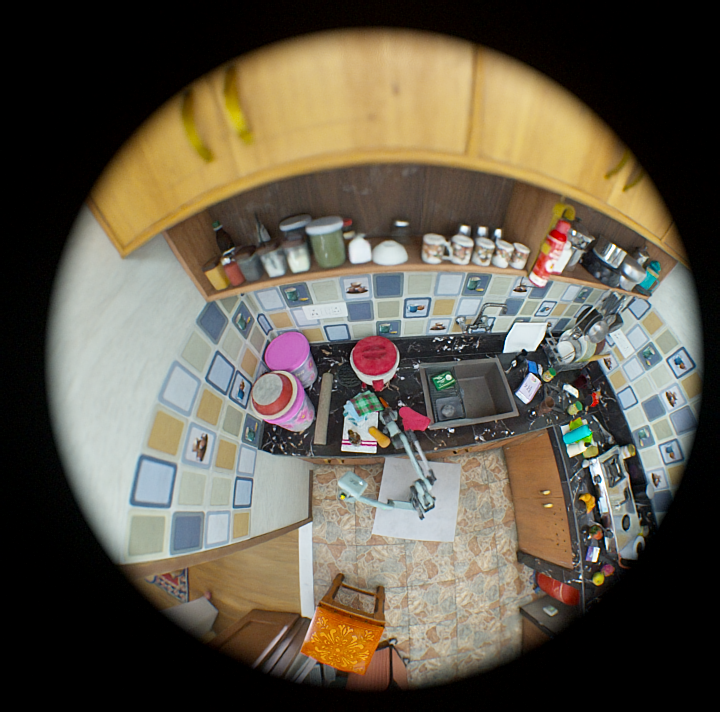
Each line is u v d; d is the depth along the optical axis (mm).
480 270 565
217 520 481
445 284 904
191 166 170
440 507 880
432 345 1281
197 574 880
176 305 459
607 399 900
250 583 943
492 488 1390
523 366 1206
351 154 216
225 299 712
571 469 769
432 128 181
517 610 675
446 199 572
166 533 268
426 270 575
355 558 1157
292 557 1142
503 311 941
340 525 1325
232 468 654
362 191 555
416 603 888
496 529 1174
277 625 638
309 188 527
